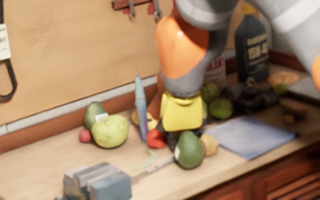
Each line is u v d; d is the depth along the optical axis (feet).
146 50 7.857
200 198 6.339
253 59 8.032
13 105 7.179
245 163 6.441
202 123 6.662
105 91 7.740
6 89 7.114
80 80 7.510
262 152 6.504
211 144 6.497
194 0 5.538
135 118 7.353
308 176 6.901
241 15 8.435
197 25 5.699
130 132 7.295
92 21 7.469
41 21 7.184
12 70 6.988
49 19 7.224
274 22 5.179
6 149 7.202
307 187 6.908
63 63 7.380
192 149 6.286
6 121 7.169
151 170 6.411
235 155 6.540
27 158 7.026
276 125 7.021
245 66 8.031
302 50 5.111
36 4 7.128
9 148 7.216
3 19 6.859
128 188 5.707
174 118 6.510
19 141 7.259
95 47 7.536
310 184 6.931
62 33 7.320
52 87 7.362
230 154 6.570
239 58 8.053
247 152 6.513
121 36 7.671
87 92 7.574
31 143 7.333
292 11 5.049
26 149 7.225
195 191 6.207
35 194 6.322
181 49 6.007
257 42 8.030
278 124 7.037
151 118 7.259
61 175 6.599
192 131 6.657
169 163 6.522
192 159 6.292
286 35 5.171
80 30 7.417
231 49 8.506
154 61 7.932
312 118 7.068
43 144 7.286
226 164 6.400
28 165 6.879
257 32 8.014
